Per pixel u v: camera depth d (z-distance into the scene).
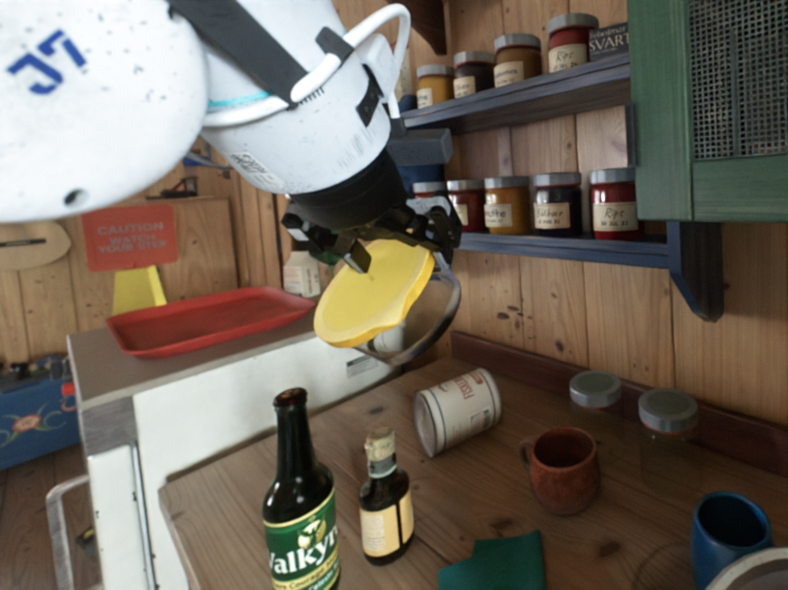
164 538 0.648
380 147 0.269
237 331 0.791
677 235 0.458
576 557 0.454
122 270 1.564
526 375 0.845
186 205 1.956
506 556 0.457
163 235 1.657
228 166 0.291
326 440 0.696
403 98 0.896
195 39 0.157
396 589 0.429
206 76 0.163
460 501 0.544
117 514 0.608
